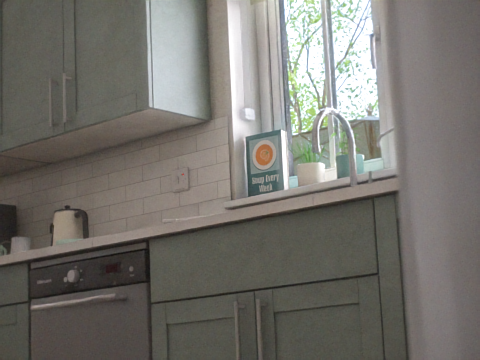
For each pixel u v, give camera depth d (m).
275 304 3.047
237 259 3.161
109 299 3.419
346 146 3.748
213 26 4.187
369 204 2.872
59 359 3.638
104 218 4.471
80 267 3.614
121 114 3.996
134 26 4.012
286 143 3.993
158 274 3.372
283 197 3.833
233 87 4.097
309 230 2.996
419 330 0.411
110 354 3.474
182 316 3.283
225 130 4.071
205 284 3.234
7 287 3.876
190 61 4.100
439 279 0.401
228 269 3.180
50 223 4.702
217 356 3.178
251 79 4.184
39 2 4.418
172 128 4.224
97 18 4.160
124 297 3.446
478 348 0.387
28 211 4.815
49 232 4.700
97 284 3.547
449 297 0.397
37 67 4.378
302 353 2.972
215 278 3.210
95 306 3.548
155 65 3.957
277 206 3.054
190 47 4.113
